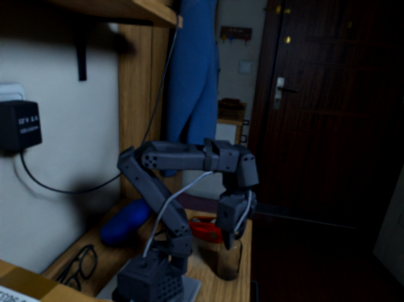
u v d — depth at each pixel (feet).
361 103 6.121
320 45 5.926
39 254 1.466
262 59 6.181
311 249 6.066
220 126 4.204
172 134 2.843
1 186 1.172
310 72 6.109
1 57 1.089
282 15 5.891
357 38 5.742
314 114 6.396
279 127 6.635
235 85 6.510
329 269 5.480
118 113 2.138
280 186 7.089
